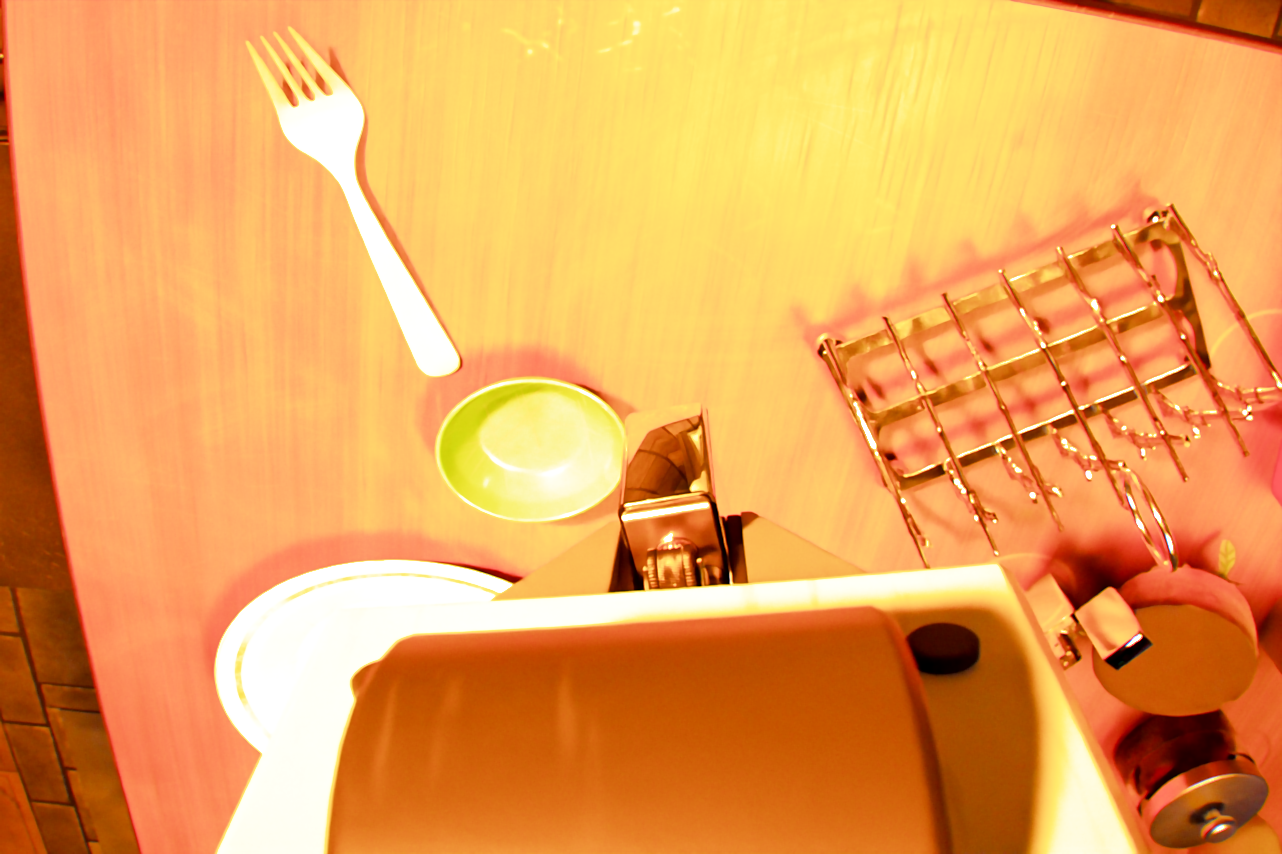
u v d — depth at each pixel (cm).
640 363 48.4
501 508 49.7
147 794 62.3
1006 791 7.9
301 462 50.1
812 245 45.8
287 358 47.2
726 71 41.6
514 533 53.0
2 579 87.8
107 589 53.5
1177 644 52.3
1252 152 44.3
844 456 51.7
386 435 49.6
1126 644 50.0
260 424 48.9
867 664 6.7
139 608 54.3
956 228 45.7
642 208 44.5
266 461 50.0
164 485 50.3
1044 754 8.2
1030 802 7.8
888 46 41.4
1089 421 51.5
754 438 50.8
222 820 63.8
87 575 53.0
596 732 6.4
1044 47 41.6
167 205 43.0
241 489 50.7
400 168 43.0
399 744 6.5
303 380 47.8
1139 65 42.1
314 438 49.4
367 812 6.1
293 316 46.1
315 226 44.0
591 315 47.0
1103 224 45.9
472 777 6.2
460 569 51.3
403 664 7.2
